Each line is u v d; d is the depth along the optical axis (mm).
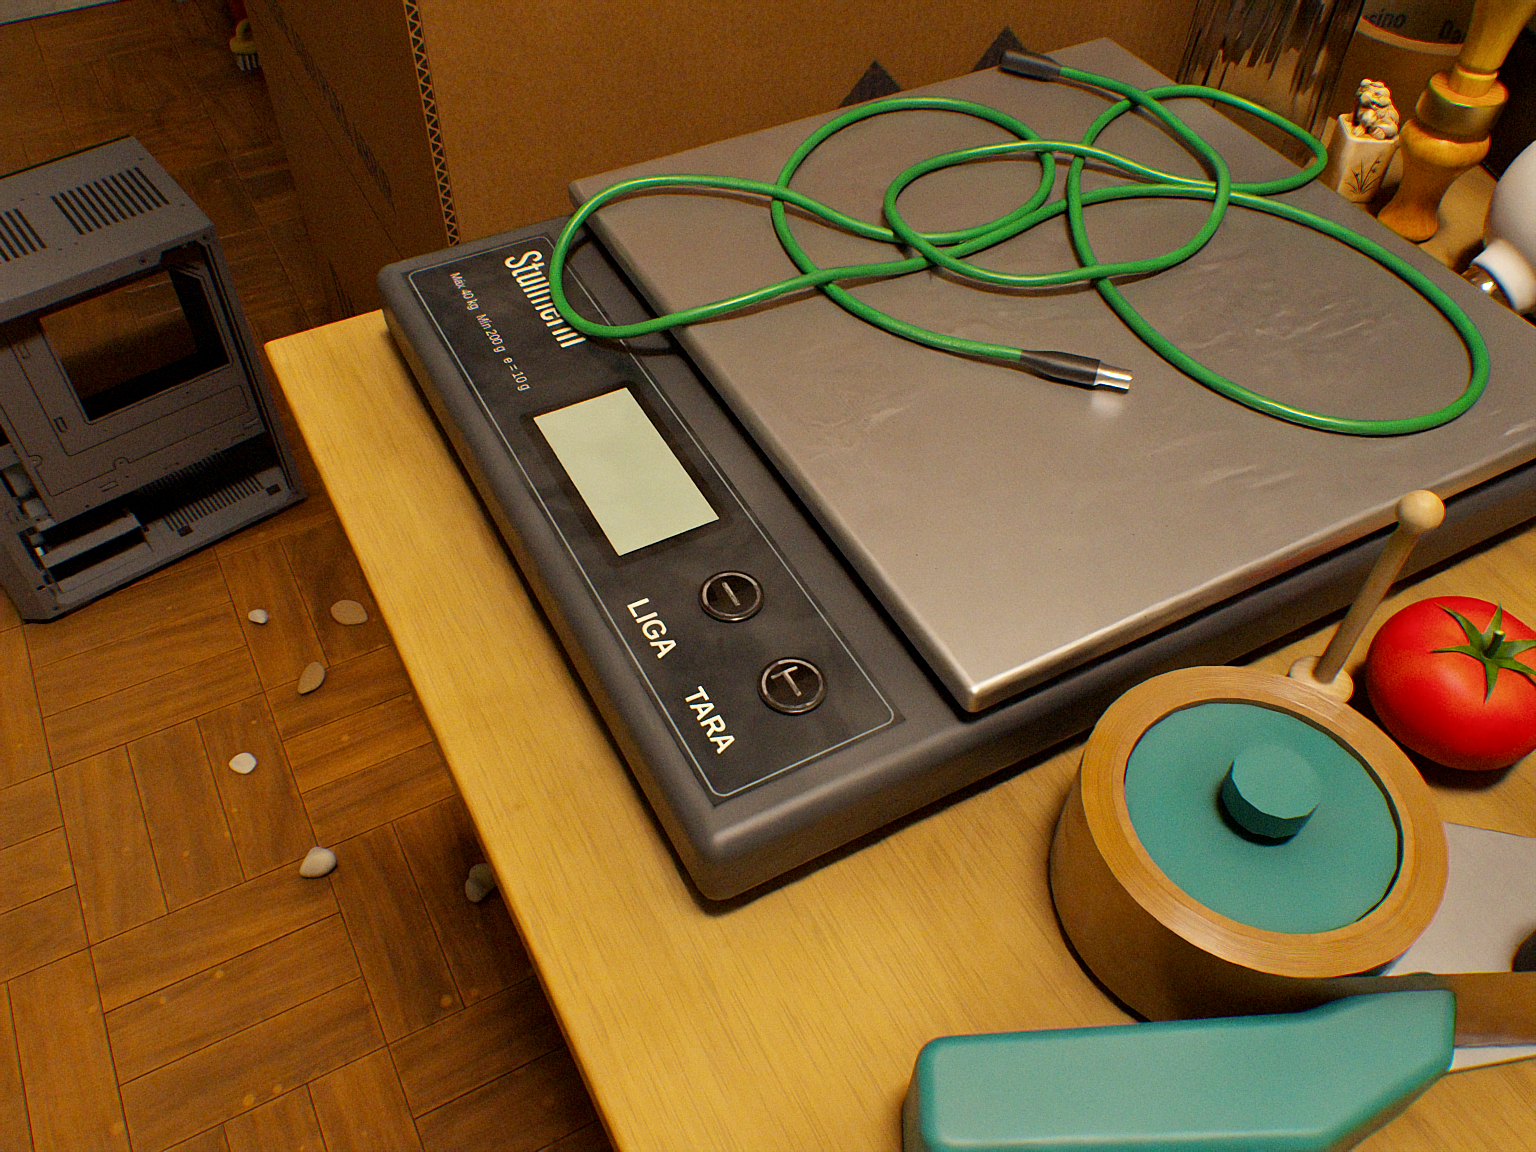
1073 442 460
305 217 1221
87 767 1304
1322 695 393
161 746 1321
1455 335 501
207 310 1494
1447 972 390
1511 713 406
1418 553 468
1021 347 495
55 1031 1126
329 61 809
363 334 589
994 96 619
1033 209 550
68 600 1429
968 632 403
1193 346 496
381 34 647
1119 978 374
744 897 407
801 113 730
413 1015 1138
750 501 462
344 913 1201
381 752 1318
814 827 385
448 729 448
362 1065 1109
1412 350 495
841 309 509
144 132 2097
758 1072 371
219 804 1277
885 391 477
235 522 1509
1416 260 534
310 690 1361
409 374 571
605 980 388
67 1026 1129
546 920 401
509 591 489
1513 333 502
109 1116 1080
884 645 420
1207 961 342
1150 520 435
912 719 401
